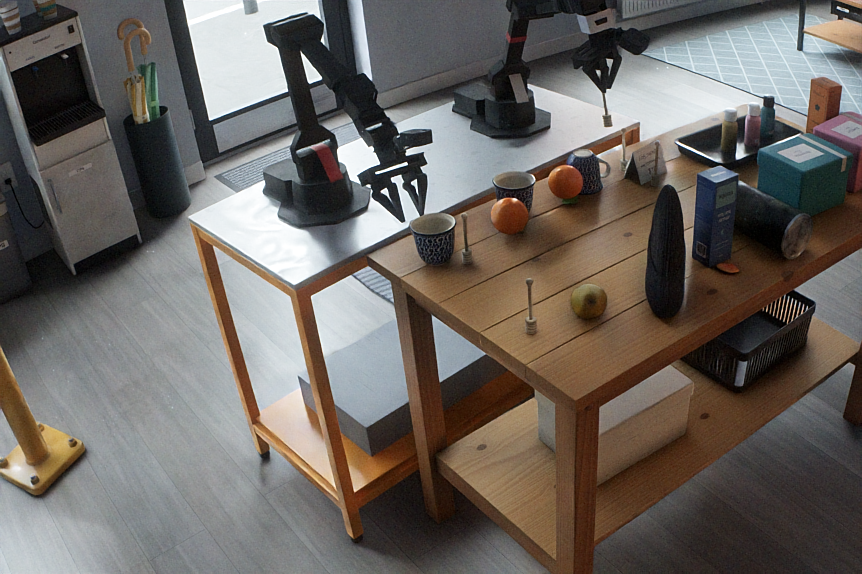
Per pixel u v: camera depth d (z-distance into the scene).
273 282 1.826
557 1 1.650
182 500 2.470
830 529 2.196
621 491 2.027
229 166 3.993
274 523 2.380
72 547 2.380
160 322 3.111
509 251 1.783
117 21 3.236
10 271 3.295
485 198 1.974
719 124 2.109
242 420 2.685
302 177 1.895
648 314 1.600
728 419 2.162
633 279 1.682
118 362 2.968
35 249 3.591
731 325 1.719
